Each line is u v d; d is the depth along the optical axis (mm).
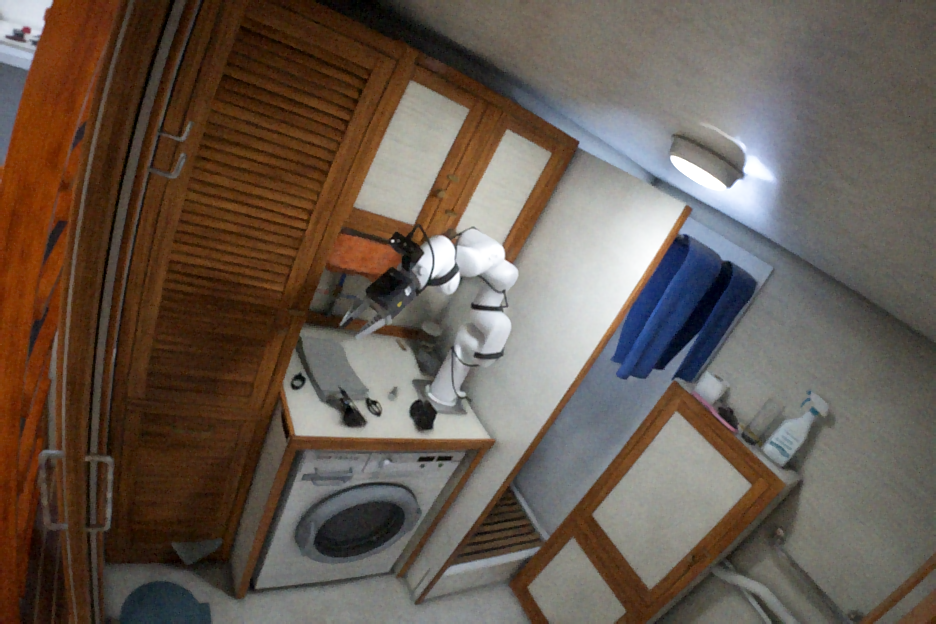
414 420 1596
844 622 1259
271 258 1130
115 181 467
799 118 413
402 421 1559
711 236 2009
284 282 1179
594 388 2362
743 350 1830
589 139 1954
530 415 1602
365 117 1050
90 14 500
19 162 543
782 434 1524
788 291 1724
